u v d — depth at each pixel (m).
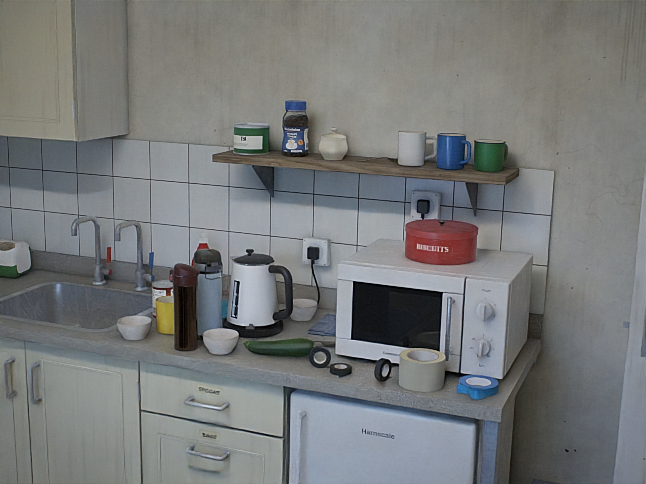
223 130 3.045
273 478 2.546
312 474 2.489
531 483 2.777
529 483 2.888
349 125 2.881
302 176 2.964
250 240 3.077
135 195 3.210
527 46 2.637
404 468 2.385
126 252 3.269
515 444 2.880
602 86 2.583
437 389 2.346
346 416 2.418
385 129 2.840
